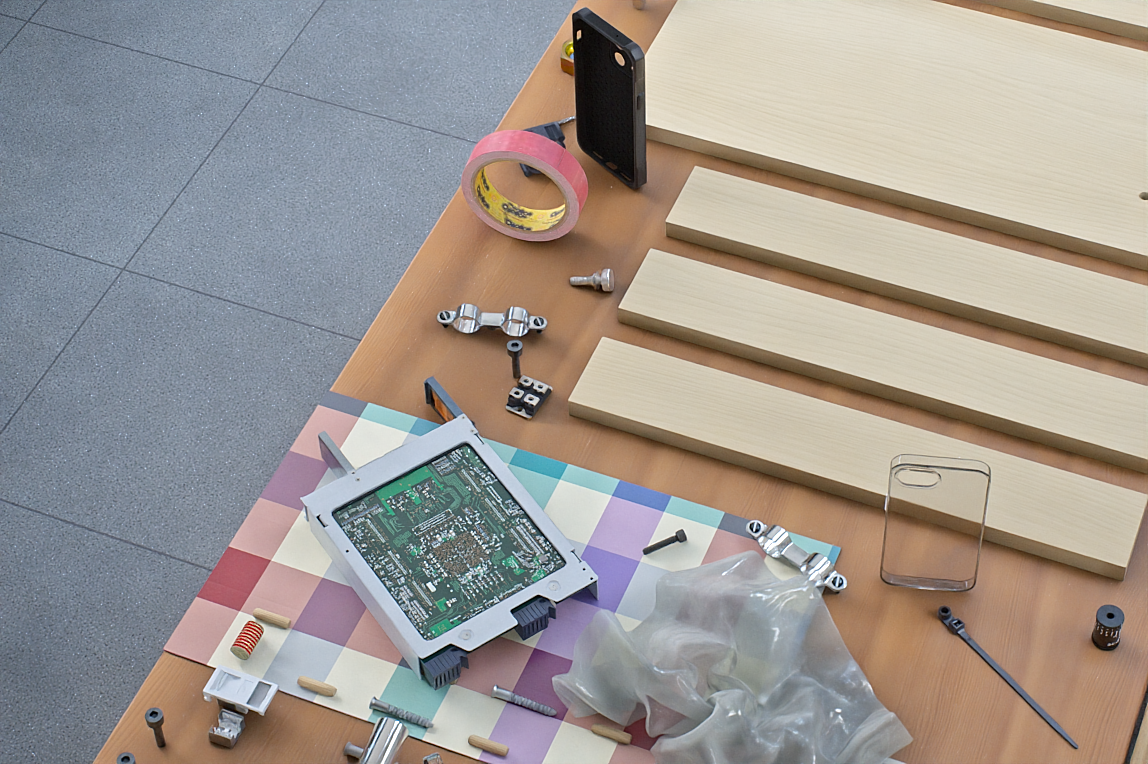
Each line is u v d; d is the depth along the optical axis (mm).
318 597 1860
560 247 2124
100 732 2767
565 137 2224
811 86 2241
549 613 1822
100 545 2956
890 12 2314
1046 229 2105
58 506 3000
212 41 3622
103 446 3068
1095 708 1779
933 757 1752
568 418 1985
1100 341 2013
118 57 3600
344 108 3512
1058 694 1788
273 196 3384
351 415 1989
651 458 1953
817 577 1863
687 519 1907
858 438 1941
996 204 2128
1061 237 2105
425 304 2078
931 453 1929
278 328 3206
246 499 3003
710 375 1992
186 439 3073
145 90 3546
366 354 2038
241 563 1884
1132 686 1792
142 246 3319
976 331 2045
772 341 2017
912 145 2183
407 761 1756
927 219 2141
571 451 1960
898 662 1810
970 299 2047
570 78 2282
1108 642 1808
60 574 2926
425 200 3374
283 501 1927
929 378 1985
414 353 2038
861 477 1913
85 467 3044
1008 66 2257
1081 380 1981
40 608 2891
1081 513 1884
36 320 3224
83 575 2925
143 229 3342
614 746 1761
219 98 3531
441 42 3612
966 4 2349
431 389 1973
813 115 2213
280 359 3167
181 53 3604
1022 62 2260
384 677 1807
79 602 2896
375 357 2036
